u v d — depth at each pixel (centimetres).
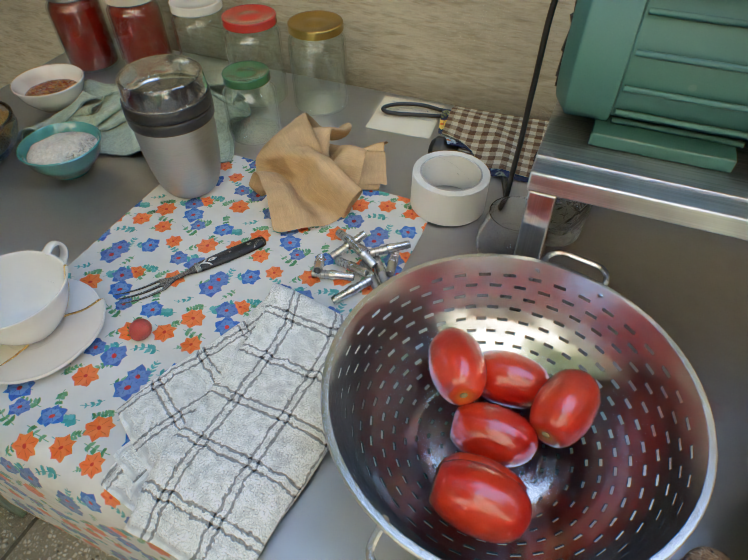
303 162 72.2
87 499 49.8
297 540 45.7
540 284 52.3
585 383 46.2
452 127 87.2
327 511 47.3
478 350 48.2
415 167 72.6
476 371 46.4
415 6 86.4
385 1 87.6
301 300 57.6
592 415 45.6
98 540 60.8
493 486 37.9
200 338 60.0
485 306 54.6
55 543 118.4
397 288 50.5
